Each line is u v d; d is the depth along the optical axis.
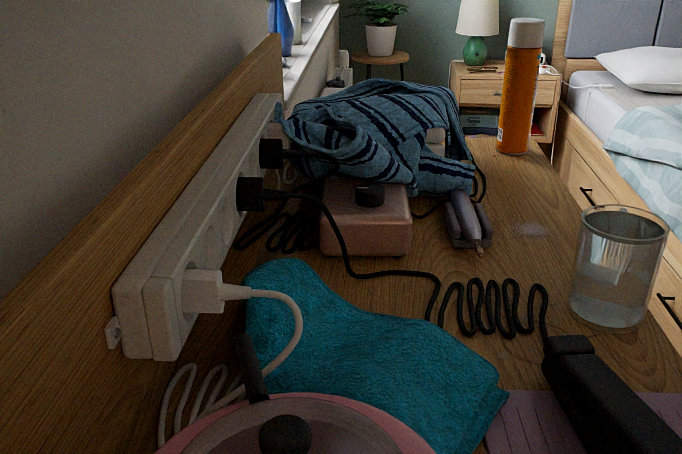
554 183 0.861
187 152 0.523
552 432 0.439
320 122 0.734
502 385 0.489
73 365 0.334
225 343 0.539
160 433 0.438
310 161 0.731
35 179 0.397
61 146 0.429
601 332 0.551
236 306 0.591
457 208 0.719
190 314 0.431
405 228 0.646
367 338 0.502
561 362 0.455
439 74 3.132
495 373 0.480
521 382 0.492
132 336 0.388
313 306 0.525
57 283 0.316
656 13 2.885
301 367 0.465
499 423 0.447
